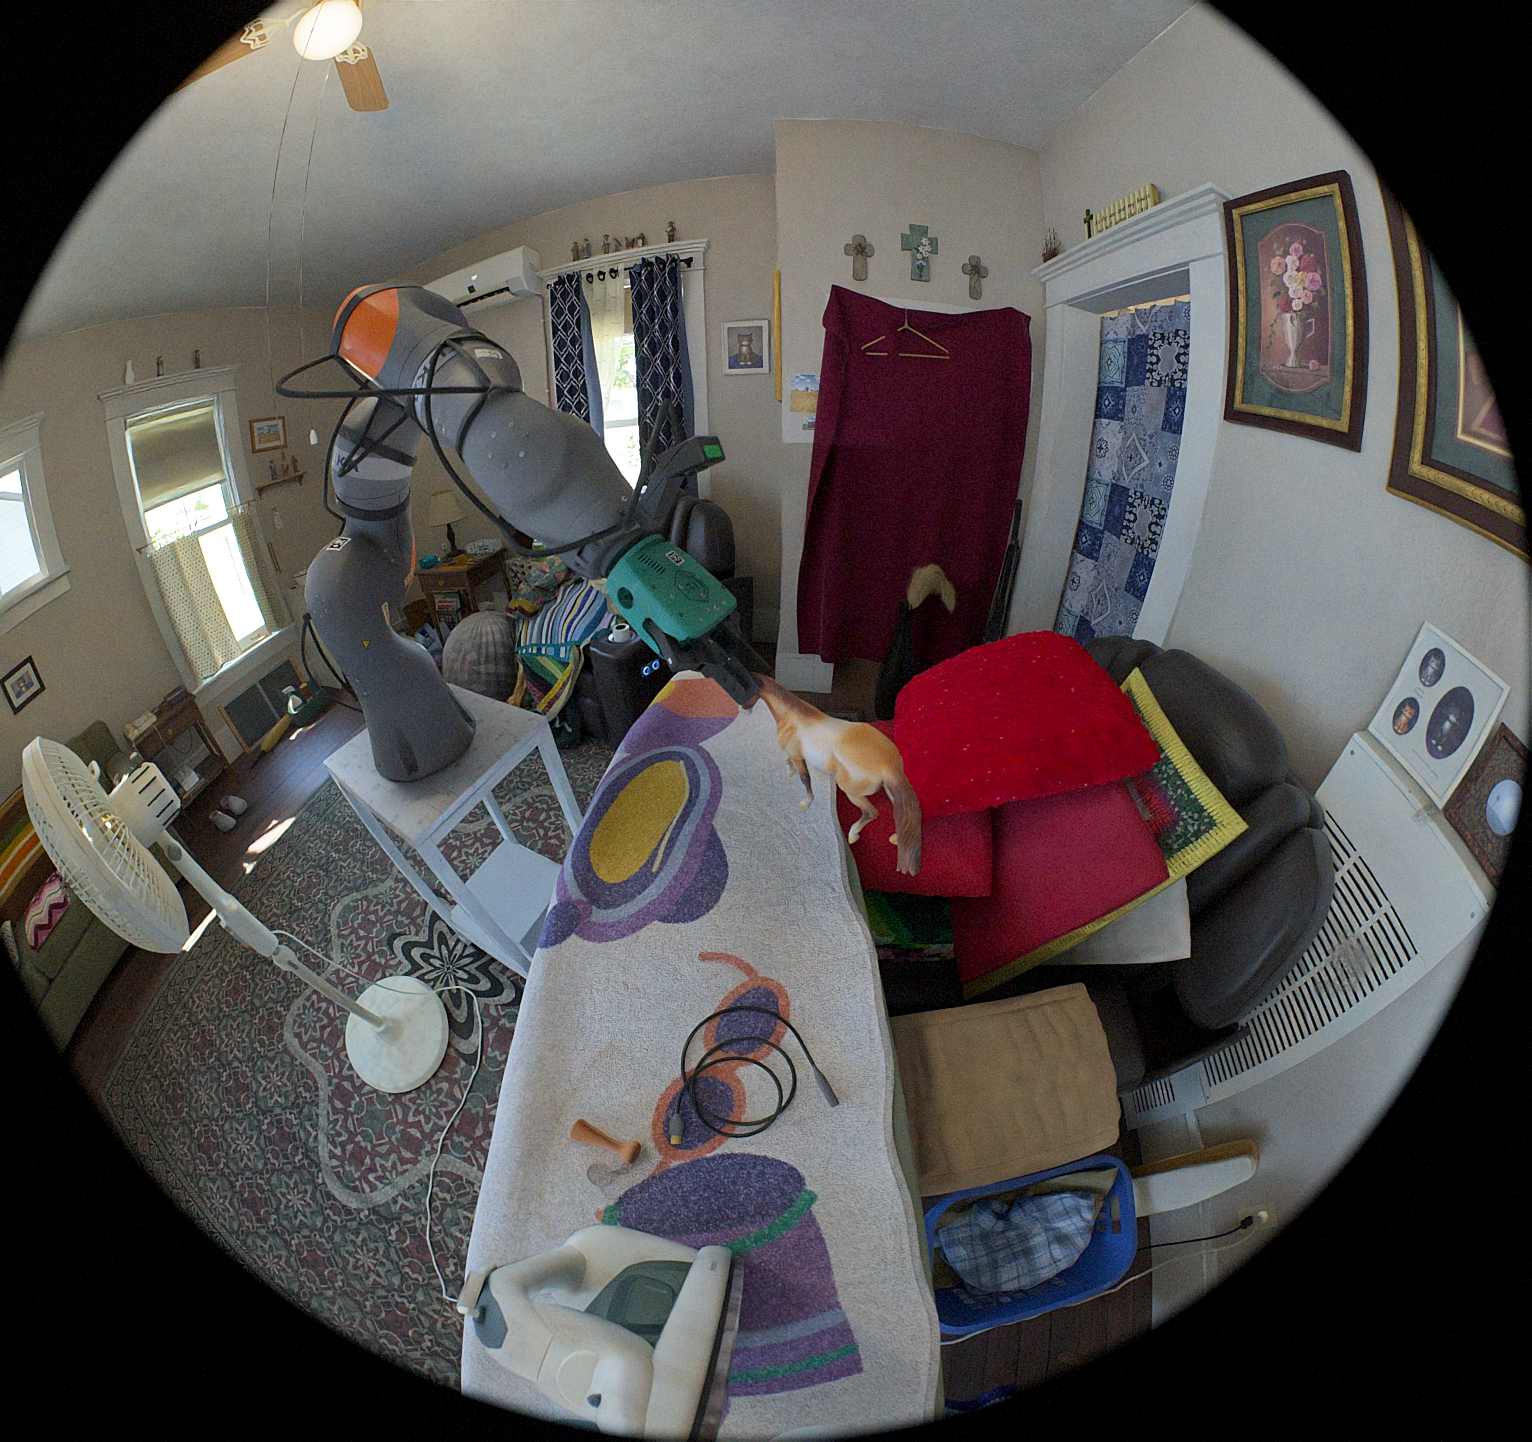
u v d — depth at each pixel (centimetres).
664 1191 19.4
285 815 142.3
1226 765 40.2
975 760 54.0
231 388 132.8
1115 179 61.2
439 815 60.5
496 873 106.2
